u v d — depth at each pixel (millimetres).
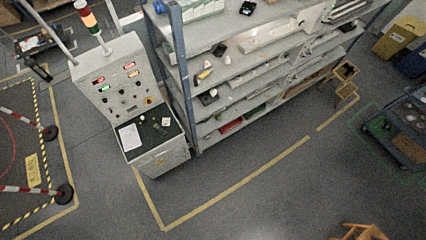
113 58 1159
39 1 3795
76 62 1126
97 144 2527
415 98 1849
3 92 2925
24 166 2365
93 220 2093
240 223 2106
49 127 2591
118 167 2391
